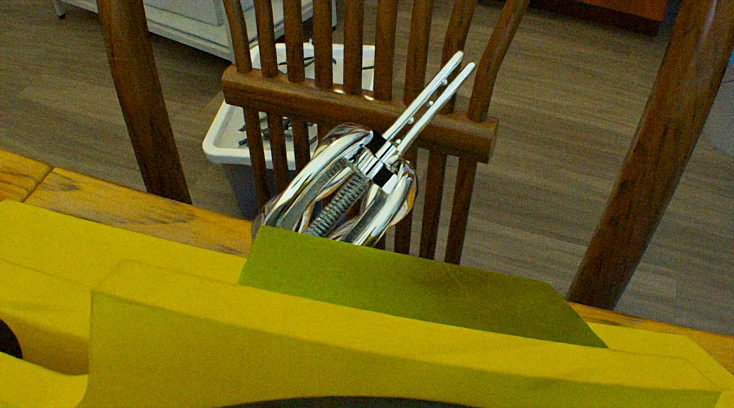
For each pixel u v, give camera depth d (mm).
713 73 279
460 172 397
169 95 1717
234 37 403
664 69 299
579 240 1261
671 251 1223
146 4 1868
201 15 1717
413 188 120
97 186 326
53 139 1594
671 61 292
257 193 491
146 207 312
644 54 1823
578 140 1506
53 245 61
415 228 1306
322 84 398
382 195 108
